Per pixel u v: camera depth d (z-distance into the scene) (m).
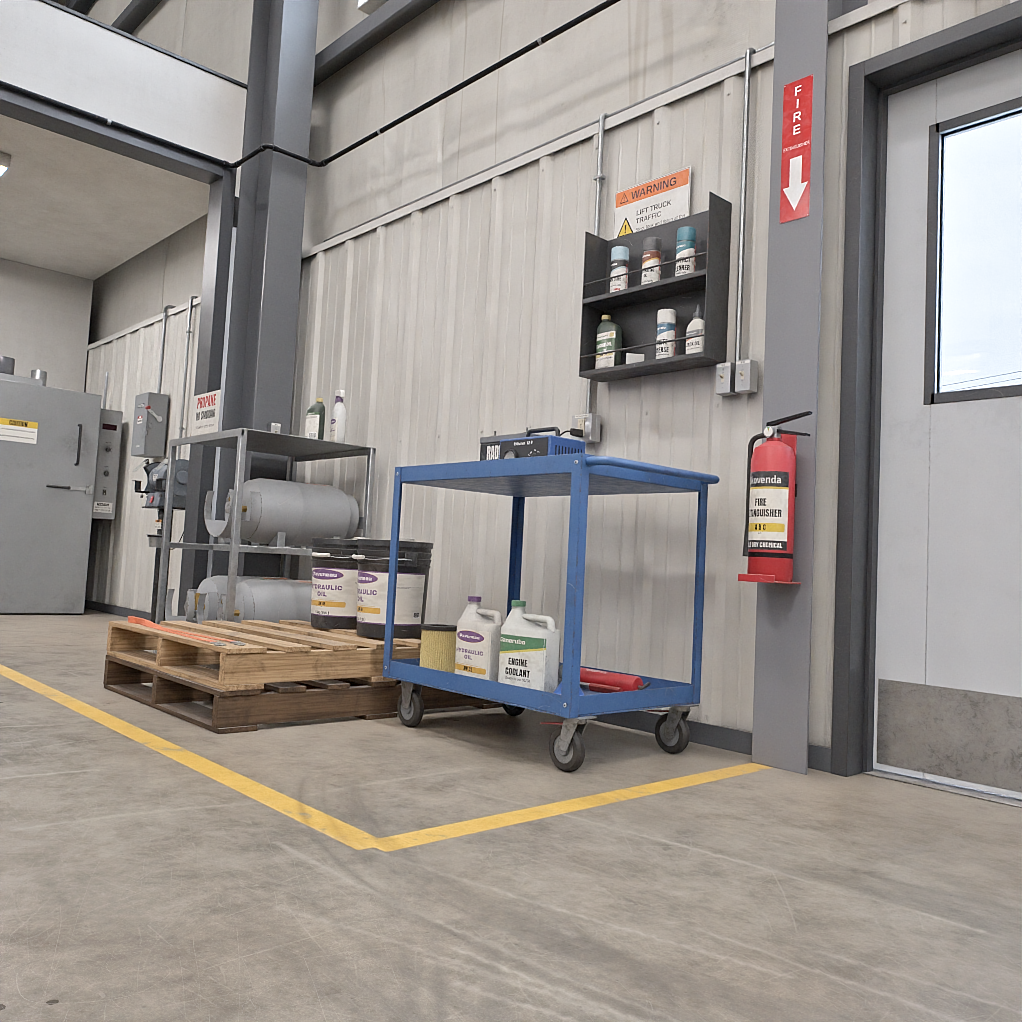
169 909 1.395
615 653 3.298
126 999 1.113
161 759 2.369
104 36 4.779
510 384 3.856
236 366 5.239
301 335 5.253
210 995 1.134
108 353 7.753
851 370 2.679
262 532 4.133
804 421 2.685
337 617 3.675
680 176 3.238
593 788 2.299
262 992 1.149
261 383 4.928
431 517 4.177
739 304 2.979
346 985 1.179
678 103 3.300
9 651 4.441
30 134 5.282
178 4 7.620
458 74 4.523
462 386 4.098
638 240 3.358
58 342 7.967
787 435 2.718
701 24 3.429
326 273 5.099
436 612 4.092
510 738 2.898
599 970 1.262
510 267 3.920
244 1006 1.111
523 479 2.740
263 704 2.833
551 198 3.762
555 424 3.632
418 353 4.373
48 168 5.753
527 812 2.045
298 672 2.919
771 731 2.679
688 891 1.592
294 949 1.278
